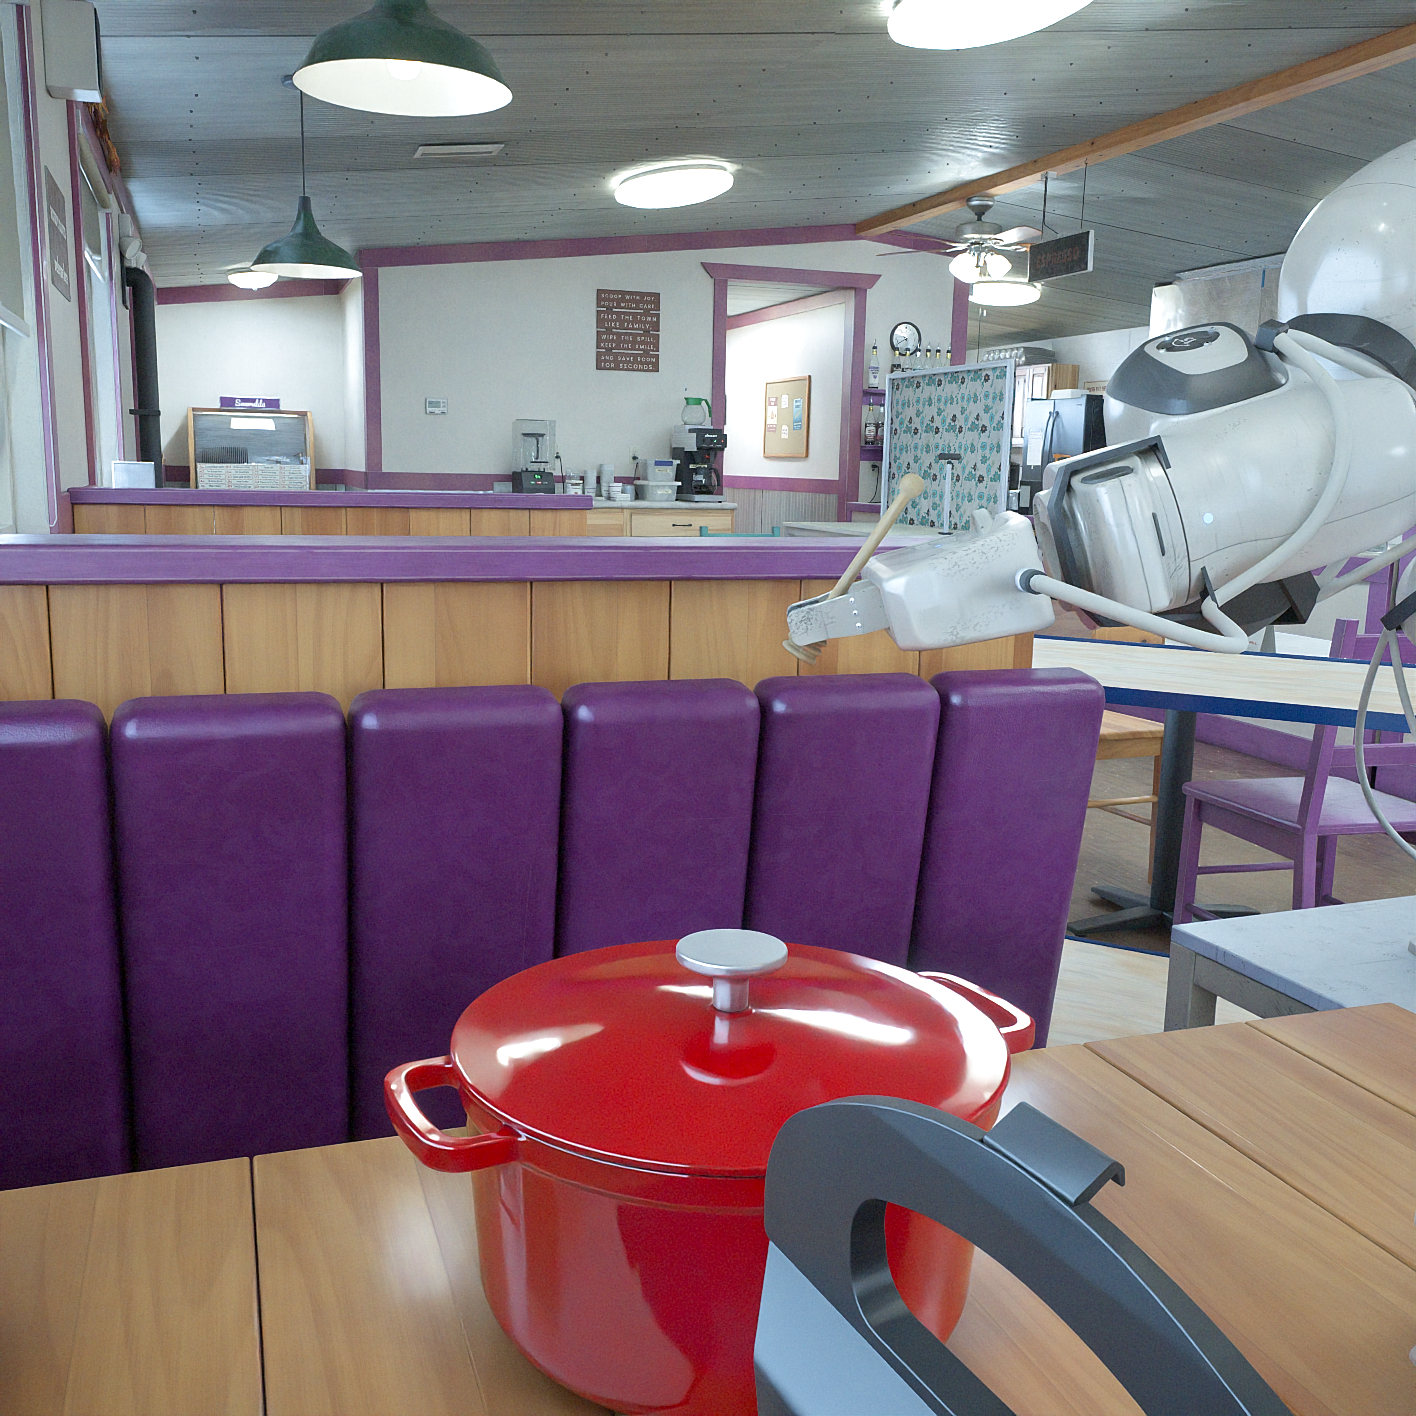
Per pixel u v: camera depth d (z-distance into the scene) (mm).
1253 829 2981
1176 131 6402
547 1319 588
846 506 9719
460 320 8664
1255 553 676
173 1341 648
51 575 1202
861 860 1382
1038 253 7374
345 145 5417
